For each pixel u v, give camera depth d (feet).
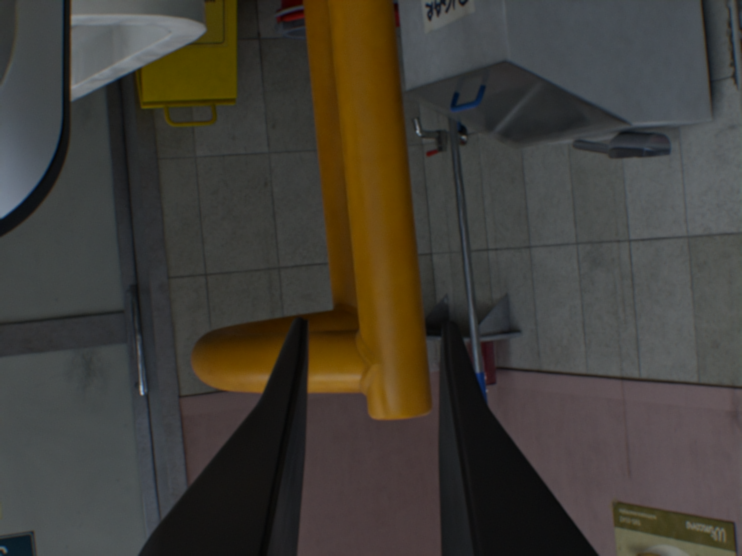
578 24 7.935
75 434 11.069
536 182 10.455
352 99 5.269
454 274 11.761
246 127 11.361
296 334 0.871
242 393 11.291
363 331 5.337
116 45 1.655
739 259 8.403
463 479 0.759
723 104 8.407
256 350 5.750
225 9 10.567
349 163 5.307
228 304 11.258
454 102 8.476
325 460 11.608
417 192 12.053
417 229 12.045
